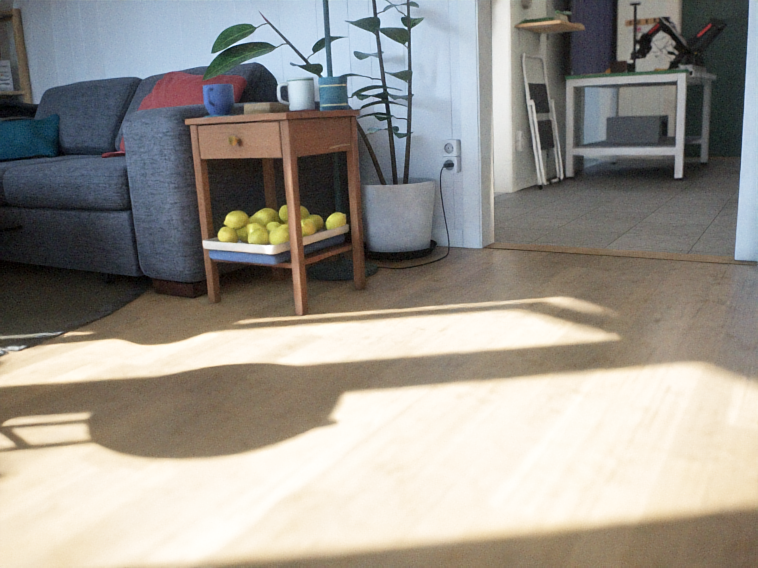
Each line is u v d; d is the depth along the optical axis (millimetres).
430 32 2619
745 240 2250
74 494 1033
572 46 5031
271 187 2266
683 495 948
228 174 2195
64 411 1344
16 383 1507
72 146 3067
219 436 1208
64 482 1070
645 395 1284
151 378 1501
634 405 1244
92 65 3673
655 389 1308
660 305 1843
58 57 3810
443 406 1286
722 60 6123
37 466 1124
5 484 1069
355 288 2174
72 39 3713
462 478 1030
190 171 2065
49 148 3042
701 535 856
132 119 2094
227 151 1925
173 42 3324
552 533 883
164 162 2046
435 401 1310
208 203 2034
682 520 891
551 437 1142
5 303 2216
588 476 1014
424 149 2750
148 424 1269
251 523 940
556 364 1464
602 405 1252
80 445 1195
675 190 4177
